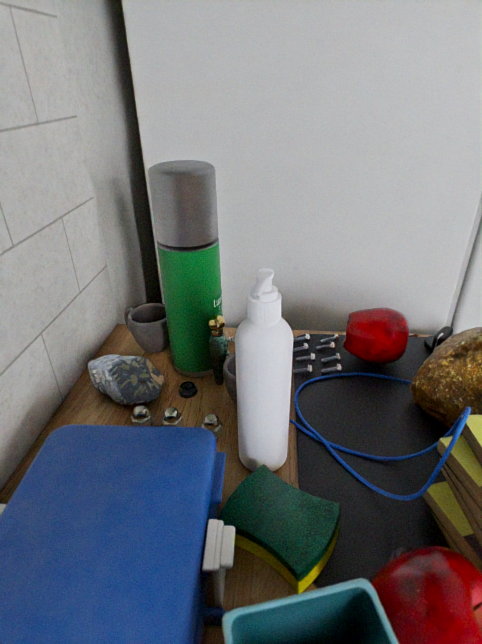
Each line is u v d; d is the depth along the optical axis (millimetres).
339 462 419
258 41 544
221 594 287
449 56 532
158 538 279
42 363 464
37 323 452
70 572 261
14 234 408
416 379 468
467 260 678
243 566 336
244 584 325
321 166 615
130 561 266
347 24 525
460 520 324
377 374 534
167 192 424
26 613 242
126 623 236
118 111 666
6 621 238
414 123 574
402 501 380
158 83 581
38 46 436
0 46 379
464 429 327
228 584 325
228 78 569
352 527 359
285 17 528
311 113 581
